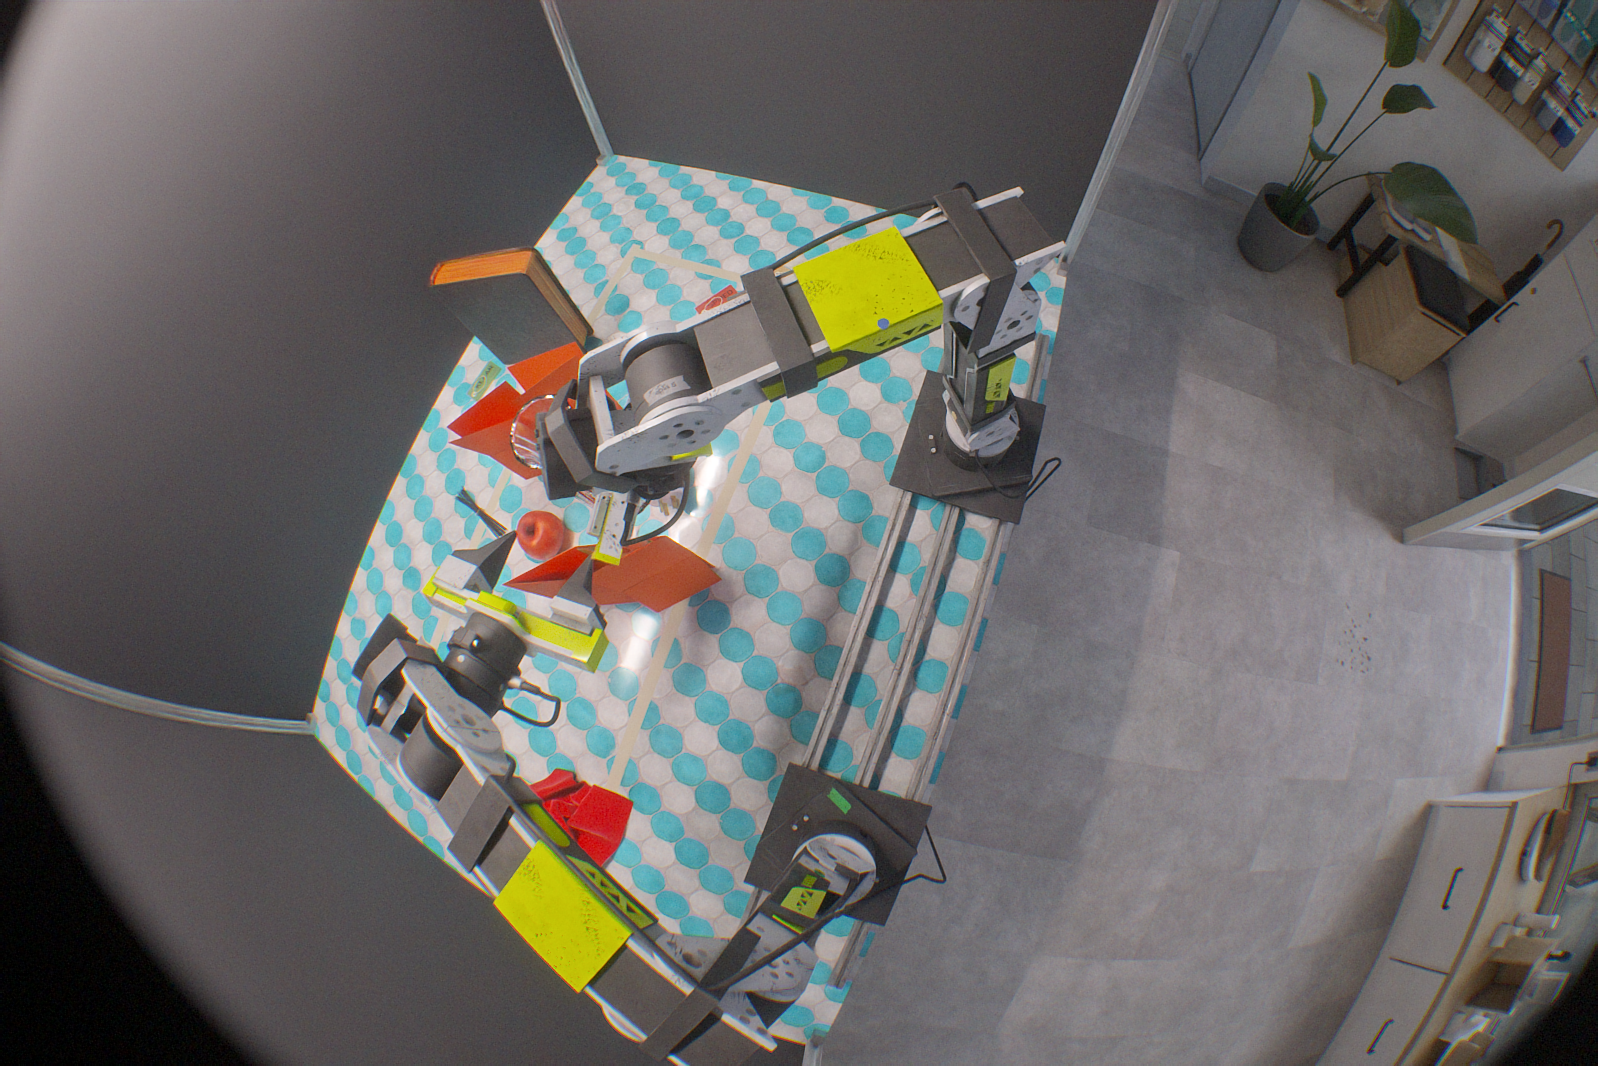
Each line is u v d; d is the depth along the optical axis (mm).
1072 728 1208
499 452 683
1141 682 1255
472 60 670
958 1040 762
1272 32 1492
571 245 991
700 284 946
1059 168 813
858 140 900
